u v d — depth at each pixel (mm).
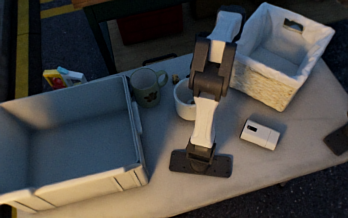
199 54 676
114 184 901
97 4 1381
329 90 1096
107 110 1094
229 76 668
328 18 1913
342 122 1028
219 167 974
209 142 840
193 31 1956
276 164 974
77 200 949
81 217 941
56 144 1073
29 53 2284
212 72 686
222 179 964
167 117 1097
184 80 1036
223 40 682
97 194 943
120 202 955
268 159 984
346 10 1934
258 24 1056
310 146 994
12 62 2275
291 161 974
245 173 967
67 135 1088
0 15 2450
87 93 984
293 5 1998
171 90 1156
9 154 923
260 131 991
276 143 969
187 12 2051
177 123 1081
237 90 1130
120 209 944
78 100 1005
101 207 952
